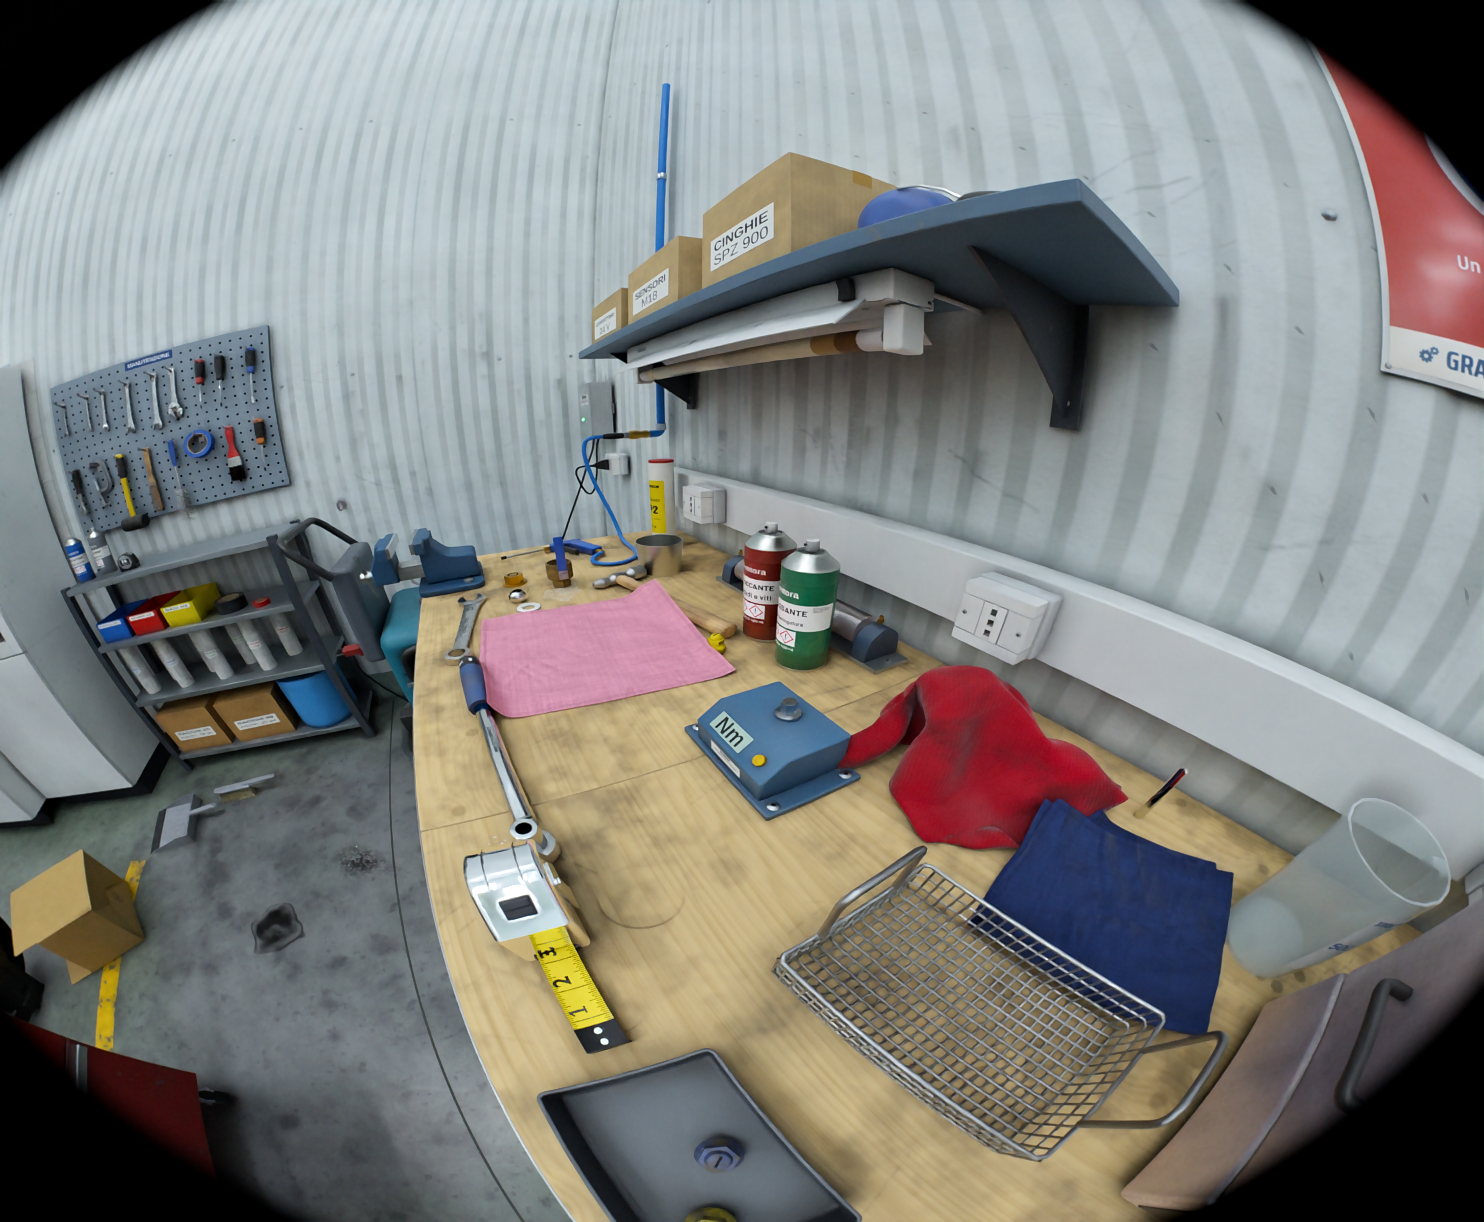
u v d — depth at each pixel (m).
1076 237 0.169
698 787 0.388
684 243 0.475
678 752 0.433
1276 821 0.228
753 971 0.216
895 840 0.322
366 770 1.270
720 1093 0.126
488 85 0.663
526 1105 0.105
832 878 0.291
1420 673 0.125
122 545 0.860
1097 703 0.413
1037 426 0.400
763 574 0.593
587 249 1.258
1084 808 0.302
